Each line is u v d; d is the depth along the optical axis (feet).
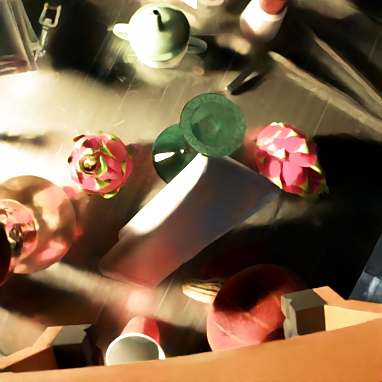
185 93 1.989
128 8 1.953
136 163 2.013
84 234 2.038
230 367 0.205
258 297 1.616
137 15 1.699
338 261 2.060
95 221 2.034
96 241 2.041
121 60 1.973
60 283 2.057
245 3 1.955
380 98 1.914
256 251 2.051
